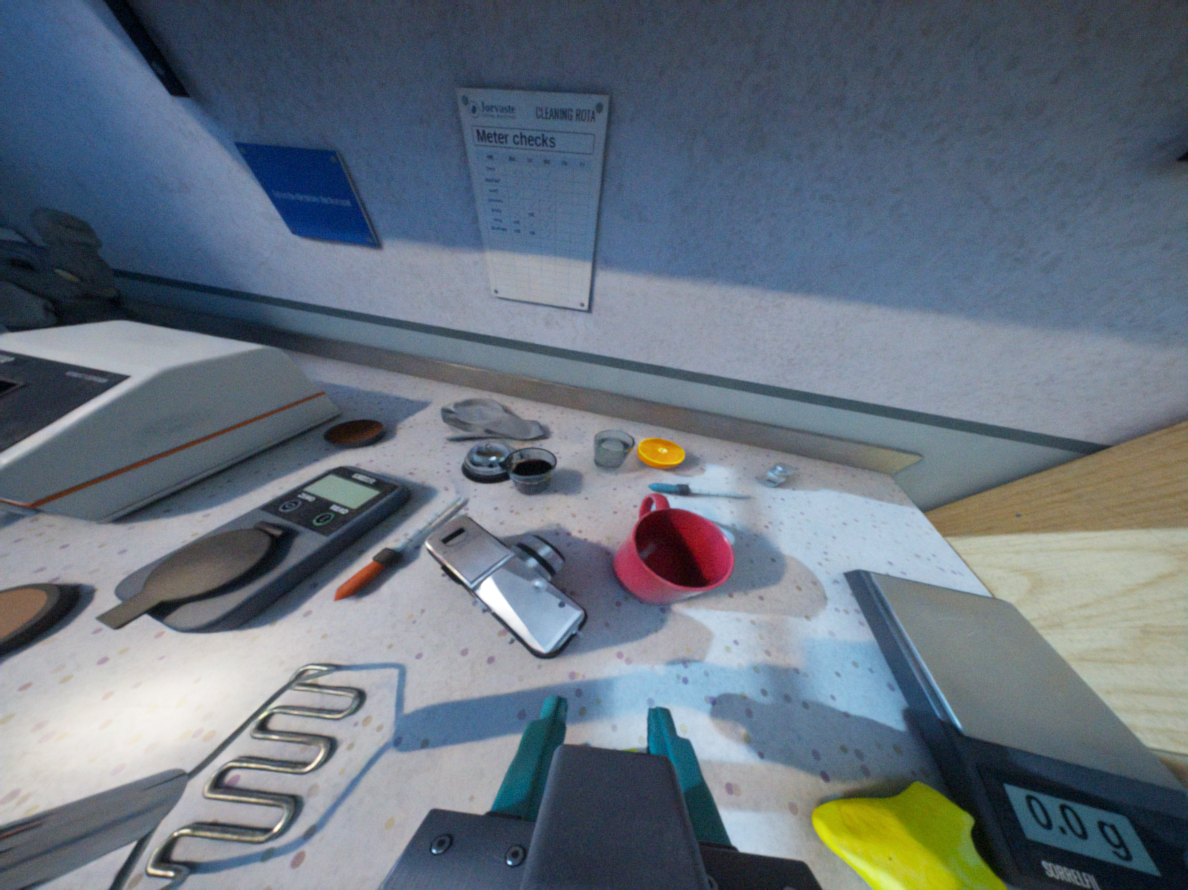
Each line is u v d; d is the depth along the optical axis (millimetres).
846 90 201
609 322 384
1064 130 191
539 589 182
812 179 237
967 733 176
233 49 266
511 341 452
